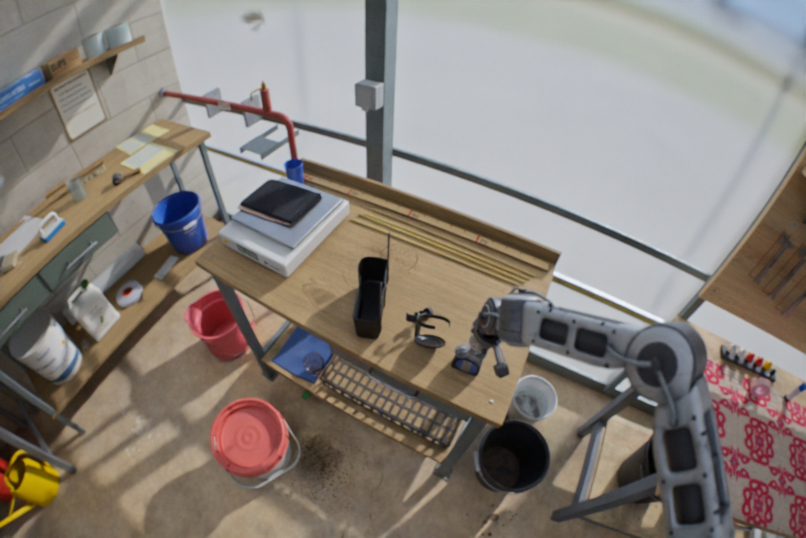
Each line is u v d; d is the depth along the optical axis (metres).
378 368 0.915
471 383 0.881
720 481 0.321
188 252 1.897
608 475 1.245
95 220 1.191
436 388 0.870
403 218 1.266
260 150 1.423
